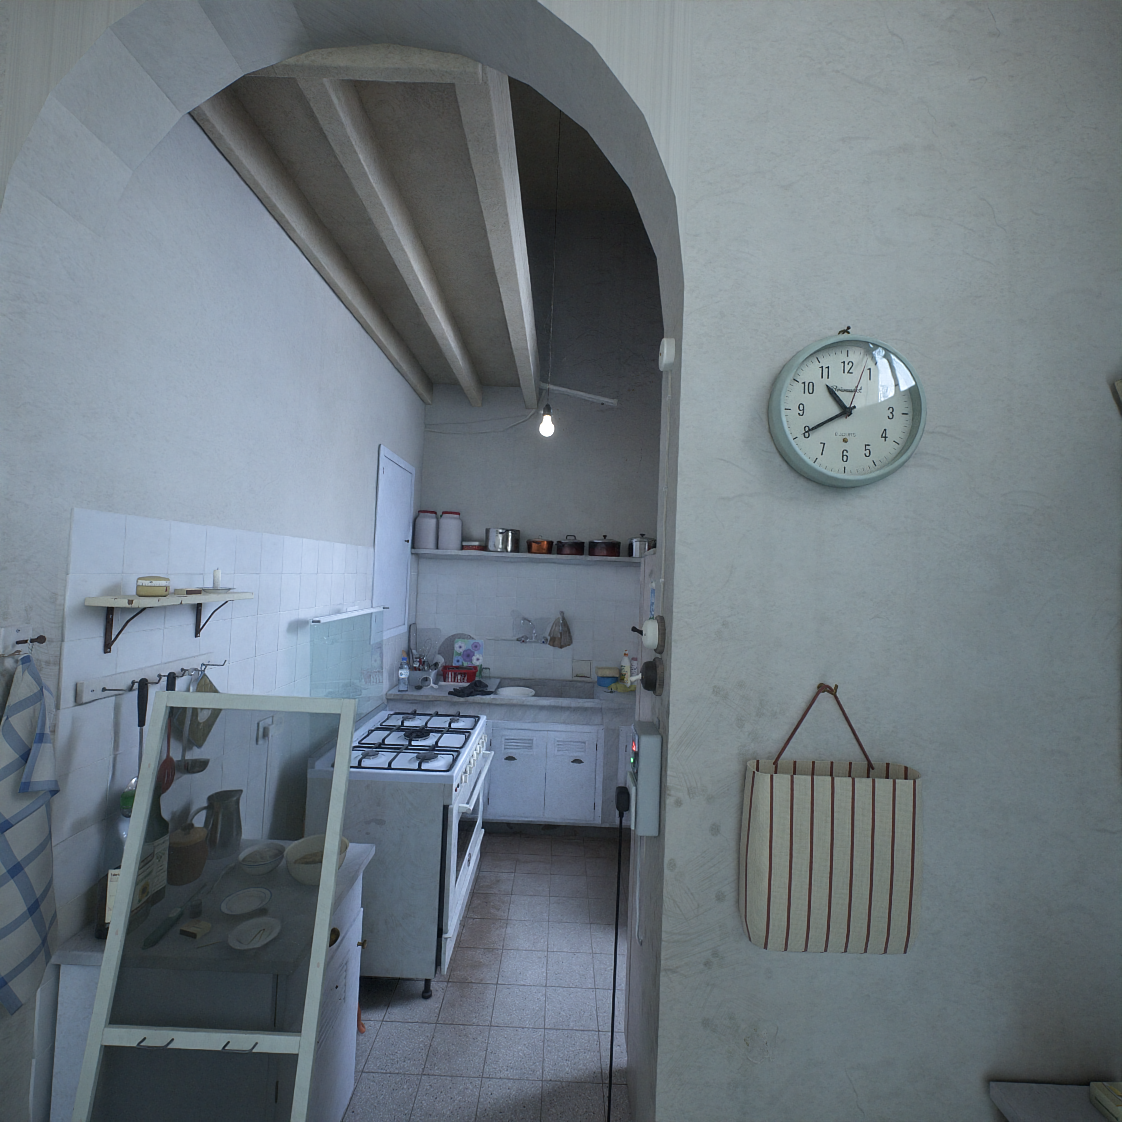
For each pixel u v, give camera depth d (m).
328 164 1.895
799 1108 0.956
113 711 1.328
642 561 1.921
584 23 1.022
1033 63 1.015
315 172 1.937
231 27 1.133
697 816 0.973
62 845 1.204
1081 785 0.971
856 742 0.976
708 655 0.982
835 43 1.018
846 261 1.004
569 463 4.098
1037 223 1.005
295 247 2.111
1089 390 0.994
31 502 1.109
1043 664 0.979
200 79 1.186
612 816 3.430
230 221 1.708
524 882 2.968
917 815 0.889
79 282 1.189
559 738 3.418
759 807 0.898
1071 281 1.001
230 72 1.209
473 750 2.623
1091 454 0.991
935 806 0.971
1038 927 0.964
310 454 2.304
